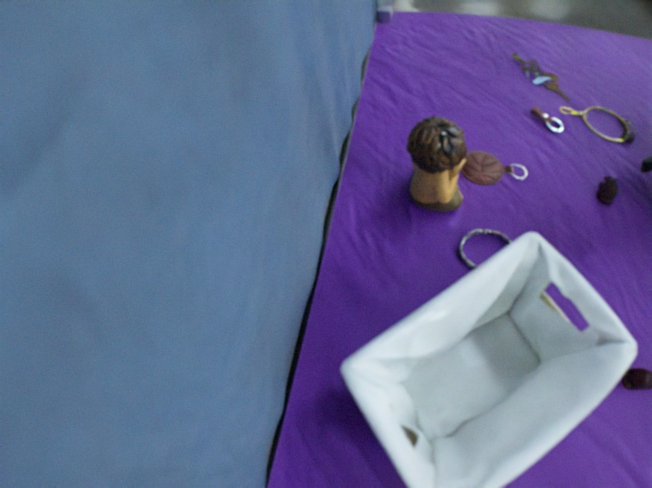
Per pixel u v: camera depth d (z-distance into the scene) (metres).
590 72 0.578
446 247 0.452
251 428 0.311
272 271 0.331
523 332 0.341
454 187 0.446
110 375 0.138
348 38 0.523
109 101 0.118
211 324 0.223
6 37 0.071
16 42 0.074
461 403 0.343
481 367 0.354
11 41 0.073
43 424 0.102
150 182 0.151
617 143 0.477
